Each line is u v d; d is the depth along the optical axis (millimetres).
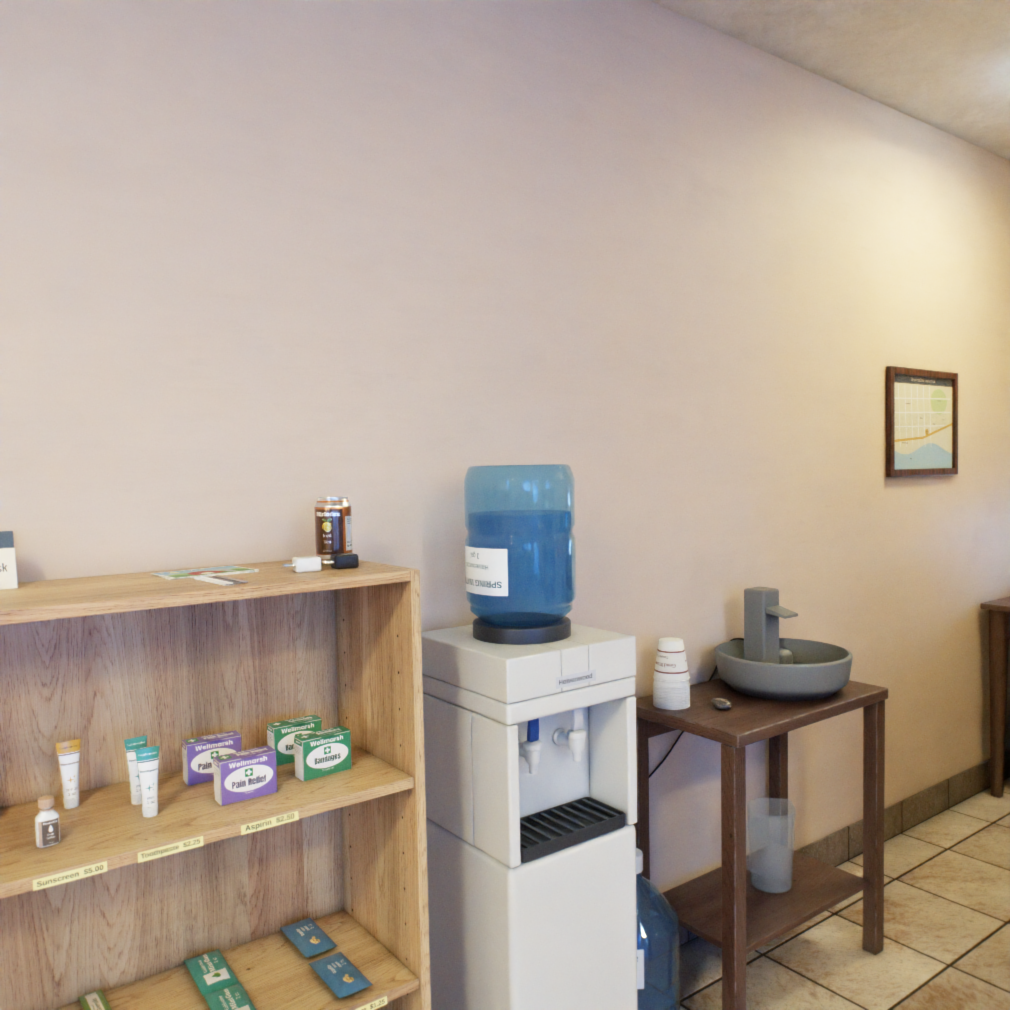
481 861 1590
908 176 2923
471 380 1871
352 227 1693
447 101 1817
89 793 1392
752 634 2280
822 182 2626
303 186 1631
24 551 1366
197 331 1520
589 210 2062
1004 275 3366
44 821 1187
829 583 2698
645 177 2172
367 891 1607
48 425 1382
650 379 2200
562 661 1574
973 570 3268
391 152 1741
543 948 1563
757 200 2440
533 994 1552
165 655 1481
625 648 1668
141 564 1473
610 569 2132
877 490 2850
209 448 1538
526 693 1525
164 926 1490
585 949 1625
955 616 3192
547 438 2002
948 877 2661
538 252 1973
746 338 2425
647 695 2222
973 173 3198
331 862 1678
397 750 1485
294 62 1613
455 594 1860
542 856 1560
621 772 1700
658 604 2238
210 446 1539
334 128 1665
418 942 1455
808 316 2598
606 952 1658
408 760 1455
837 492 2712
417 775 1438
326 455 1673
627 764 1685
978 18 2274
